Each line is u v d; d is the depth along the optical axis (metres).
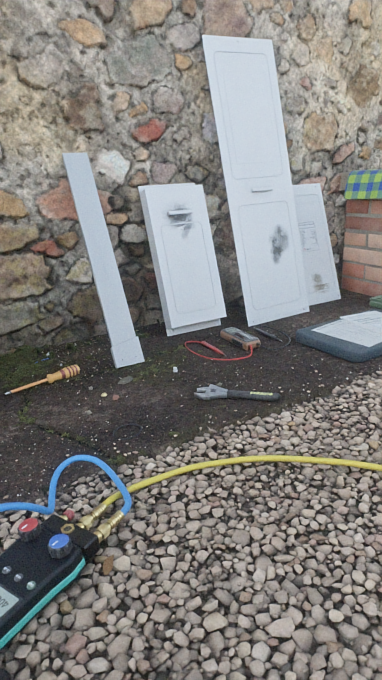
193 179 1.616
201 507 0.753
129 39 1.402
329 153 1.859
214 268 1.587
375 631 0.534
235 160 1.555
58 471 0.829
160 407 1.081
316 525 0.694
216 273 1.590
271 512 0.725
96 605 0.580
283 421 0.992
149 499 0.769
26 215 1.388
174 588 0.604
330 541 0.660
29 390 1.221
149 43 1.418
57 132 1.370
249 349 1.398
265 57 1.586
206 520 0.724
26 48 1.269
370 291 1.912
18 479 0.845
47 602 0.577
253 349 1.408
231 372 1.251
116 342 1.320
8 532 0.719
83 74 1.360
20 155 1.338
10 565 0.597
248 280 1.606
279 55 1.642
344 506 0.747
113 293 1.347
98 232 1.367
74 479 0.848
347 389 1.134
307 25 1.658
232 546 0.662
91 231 1.359
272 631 0.535
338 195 1.963
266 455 0.855
